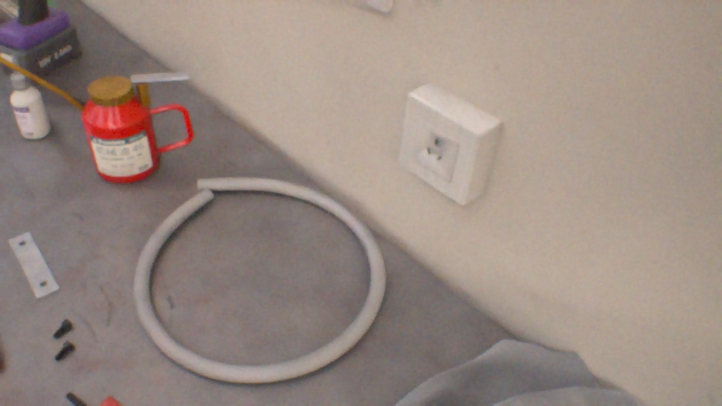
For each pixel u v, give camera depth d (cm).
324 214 75.0
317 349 60.6
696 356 50.1
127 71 96.2
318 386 57.7
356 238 72.2
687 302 48.7
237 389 57.0
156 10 95.7
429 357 60.7
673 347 51.5
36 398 54.8
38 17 90.7
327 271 68.2
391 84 63.3
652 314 51.7
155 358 58.9
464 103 56.2
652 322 52.1
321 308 64.4
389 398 57.2
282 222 73.5
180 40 94.1
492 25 51.1
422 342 62.0
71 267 66.5
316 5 66.7
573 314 58.5
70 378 56.6
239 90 87.4
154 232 69.0
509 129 54.5
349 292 66.2
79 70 95.7
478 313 65.2
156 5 95.0
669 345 51.7
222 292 65.2
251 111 87.5
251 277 66.9
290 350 60.4
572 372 60.0
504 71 52.2
